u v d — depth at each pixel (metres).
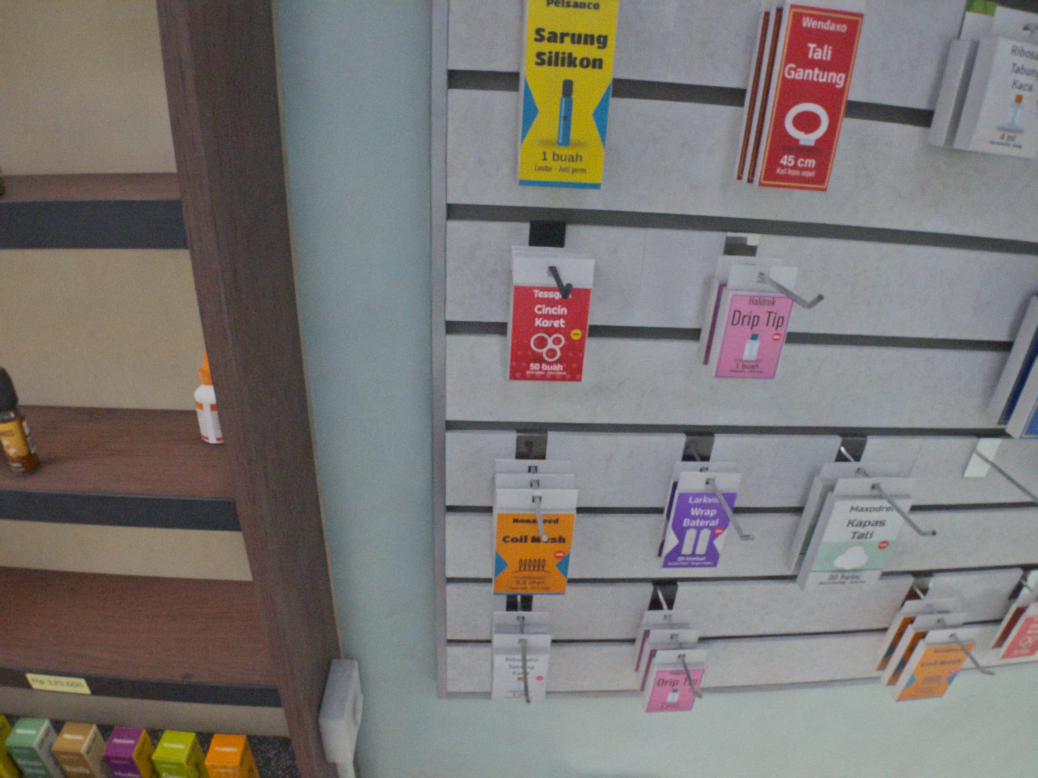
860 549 0.593
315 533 0.606
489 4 0.422
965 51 0.412
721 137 0.470
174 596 0.638
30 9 0.410
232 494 0.459
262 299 0.439
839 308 0.539
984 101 0.399
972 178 0.489
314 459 0.599
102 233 0.353
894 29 0.435
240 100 0.378
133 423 0.541
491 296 0.522
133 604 0.623
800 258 0.517
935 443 0.613
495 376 0.557
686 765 0.895
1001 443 0.617
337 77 0.459
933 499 0.647
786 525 0.652
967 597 0.726
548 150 0.416
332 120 0.474
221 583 0.661
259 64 0.406
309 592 0.583
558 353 0.479
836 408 0.587
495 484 0.574
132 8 0.416
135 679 0.536
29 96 0.438
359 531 0.659
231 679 0.553
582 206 0.491
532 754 0.861
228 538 0.641
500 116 0.458
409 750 0.847
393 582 0.695
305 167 0.489
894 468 0.593
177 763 0.640
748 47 0.440
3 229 0.348
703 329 0.520
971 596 0.725
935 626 0.674
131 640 0.581
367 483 0.631
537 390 0.565
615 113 0.460
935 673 0.669
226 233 0.368
